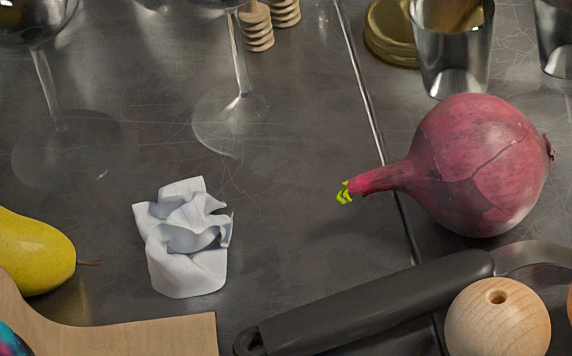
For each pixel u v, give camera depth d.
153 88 0.824
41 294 0.712
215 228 0.698
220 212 0.740
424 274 0.654
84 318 0.696
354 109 0.788
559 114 0.763
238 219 0.734
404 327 0.666
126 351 0.673
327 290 0.690
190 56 0.842
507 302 0.606
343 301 0.655
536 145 0.670
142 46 0.856
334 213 0.729
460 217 0.669
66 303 0.705
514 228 0.705
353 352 0.659
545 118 0.762
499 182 0.657
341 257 0.705
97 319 0.695
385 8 0.831
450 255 0.660
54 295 0.710
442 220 0.681
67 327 0.687
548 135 0.752
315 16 0.856
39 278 0.689
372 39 0.813
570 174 0.728
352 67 0.815
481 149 0.657
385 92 0.795
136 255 0.724
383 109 0.784
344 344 0.663
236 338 0.659
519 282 0.623
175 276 0.687
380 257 0.702
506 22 0.829
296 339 0.647
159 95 0.819
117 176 0.771
